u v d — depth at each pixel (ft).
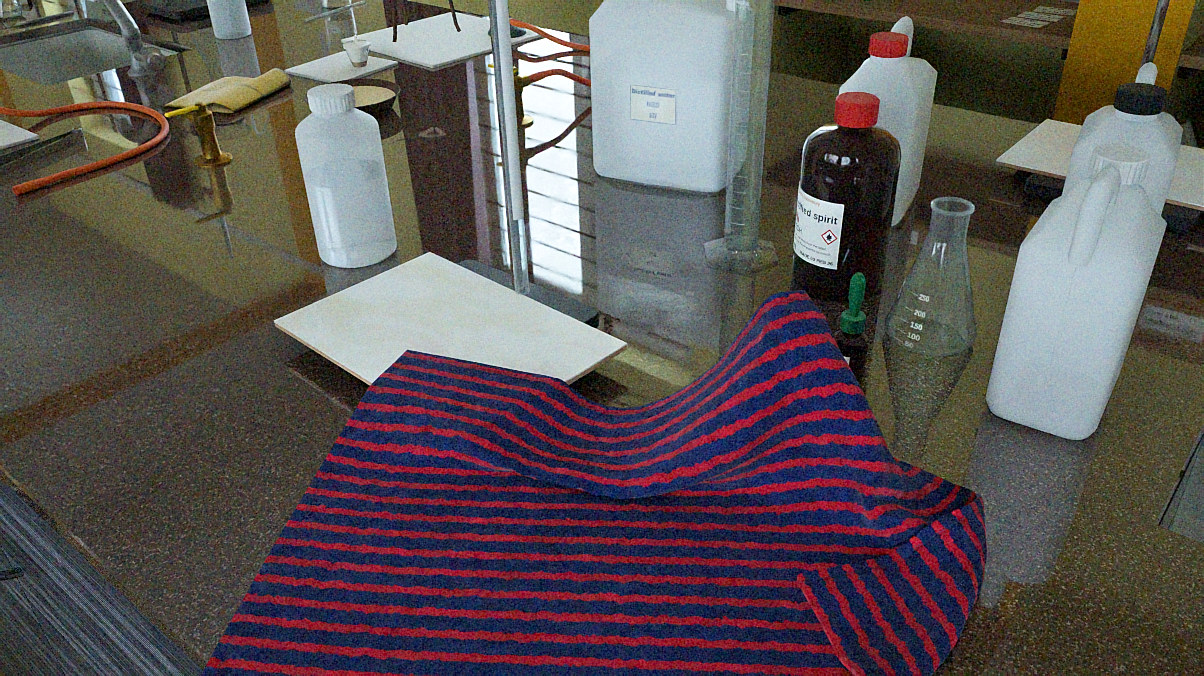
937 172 4.356
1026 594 2.224
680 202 4.140
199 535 2.454
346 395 2.968
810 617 2.165
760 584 2.253
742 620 2.162
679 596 2.227
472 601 2.228
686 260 3.680
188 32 6.828
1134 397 2.865
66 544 2.758
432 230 3.959
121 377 3.082
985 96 10.393
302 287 3.567
